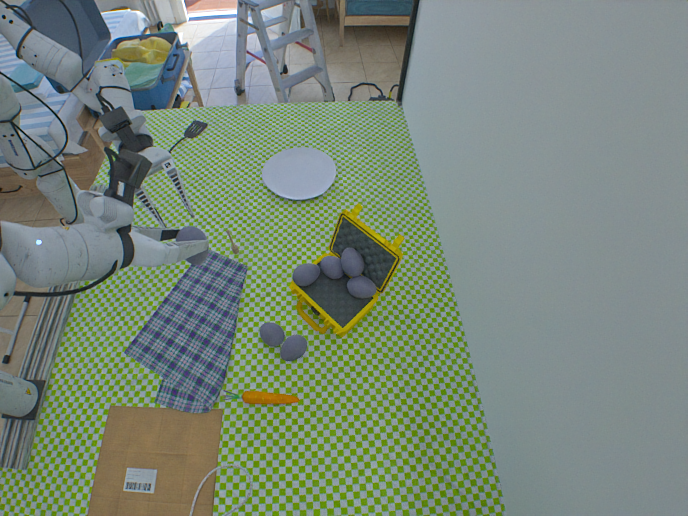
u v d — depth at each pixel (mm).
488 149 758
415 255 1071
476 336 861
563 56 492
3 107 669
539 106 565
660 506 336
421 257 1068
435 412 823
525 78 597
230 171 1258
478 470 752
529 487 618
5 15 548
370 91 2781
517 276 666
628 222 401
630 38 368
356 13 2956
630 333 401
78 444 755
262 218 1140
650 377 369
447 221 1033
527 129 606
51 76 621
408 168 1281
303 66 2983
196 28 3426
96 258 401
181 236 610
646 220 374
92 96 671
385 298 990
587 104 455
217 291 982
